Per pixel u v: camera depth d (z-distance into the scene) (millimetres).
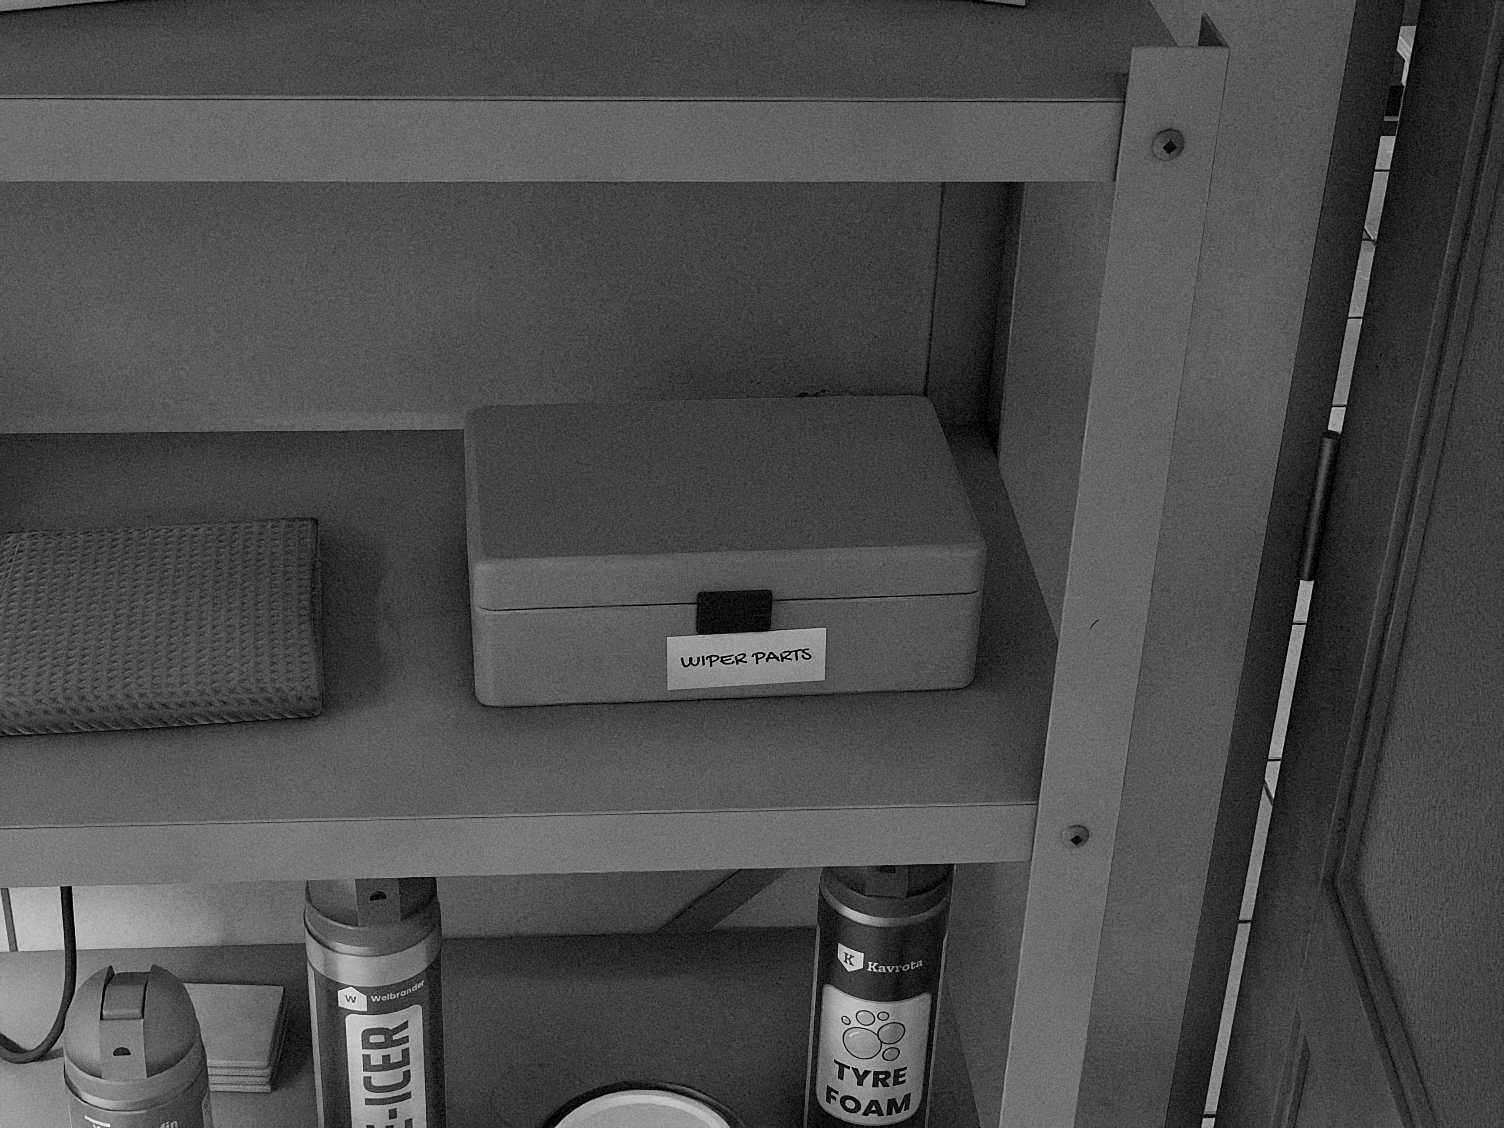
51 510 1229
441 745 1080
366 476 1268
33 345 1272
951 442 1320
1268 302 1321
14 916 1461
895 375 1324
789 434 1167
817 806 1054
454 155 887
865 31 945
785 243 1279
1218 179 1281
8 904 1455
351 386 1300
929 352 1319
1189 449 1364
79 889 1455
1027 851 1076
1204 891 1531
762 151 897
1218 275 1310
